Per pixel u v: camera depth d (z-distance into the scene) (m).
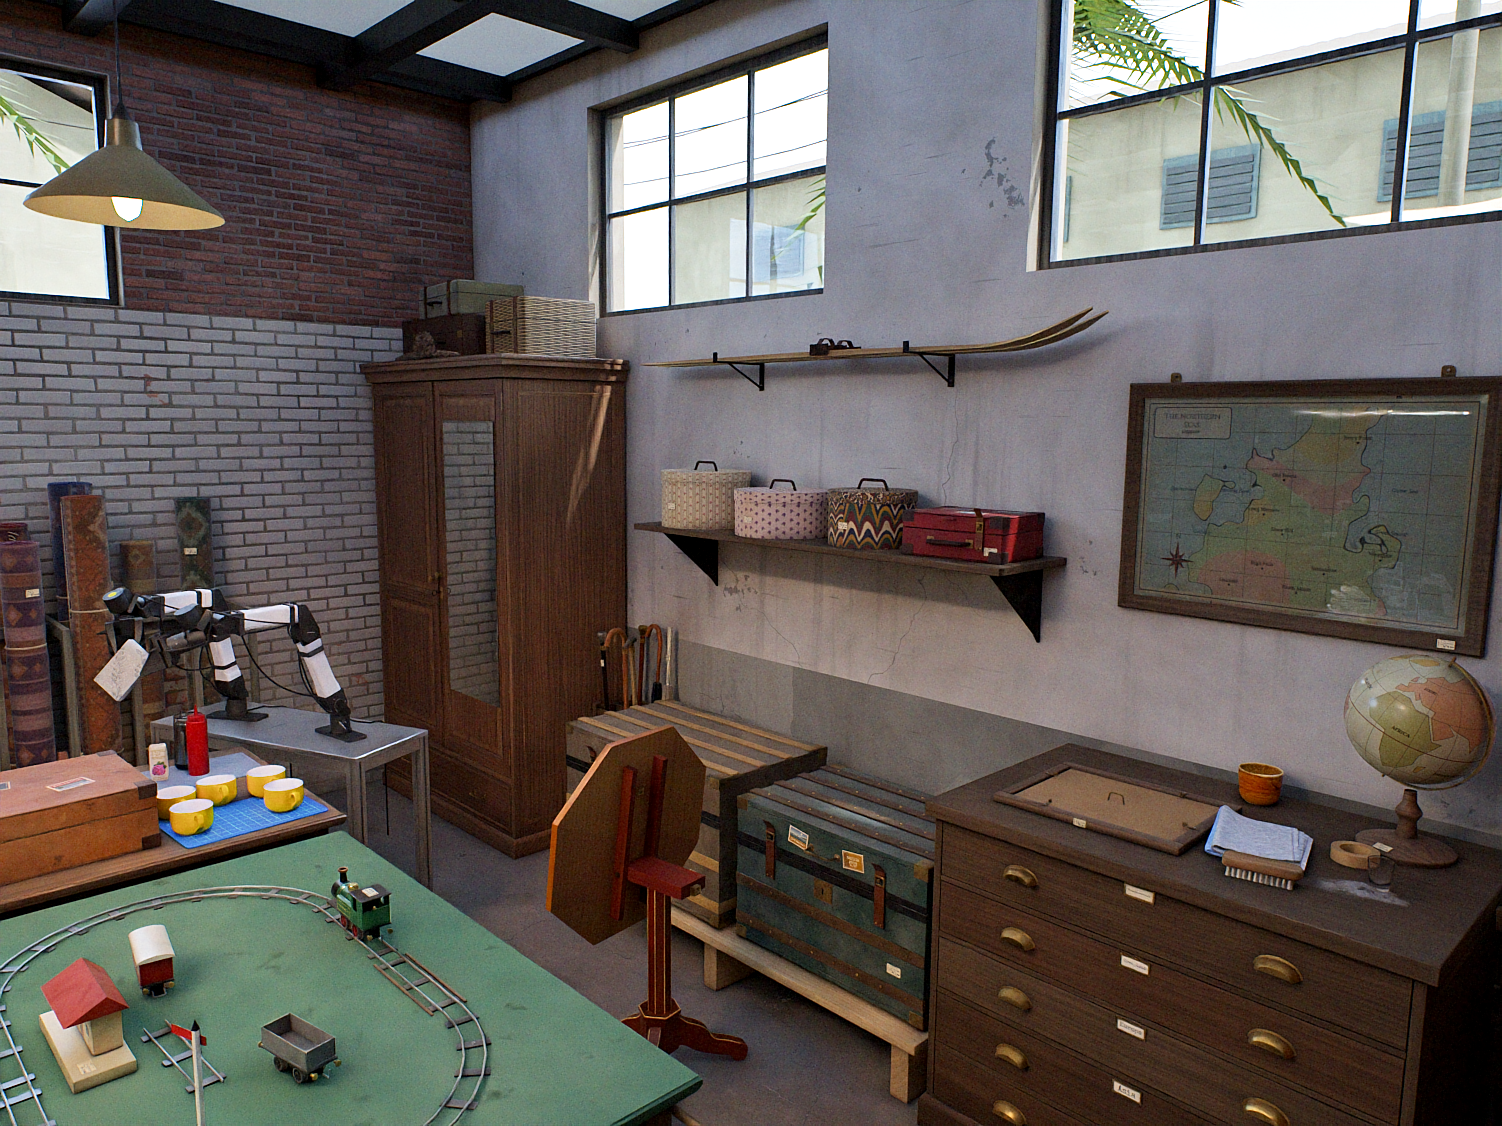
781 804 3.170
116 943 2.142
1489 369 2.295
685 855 3.099
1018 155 3.072
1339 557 2.538
